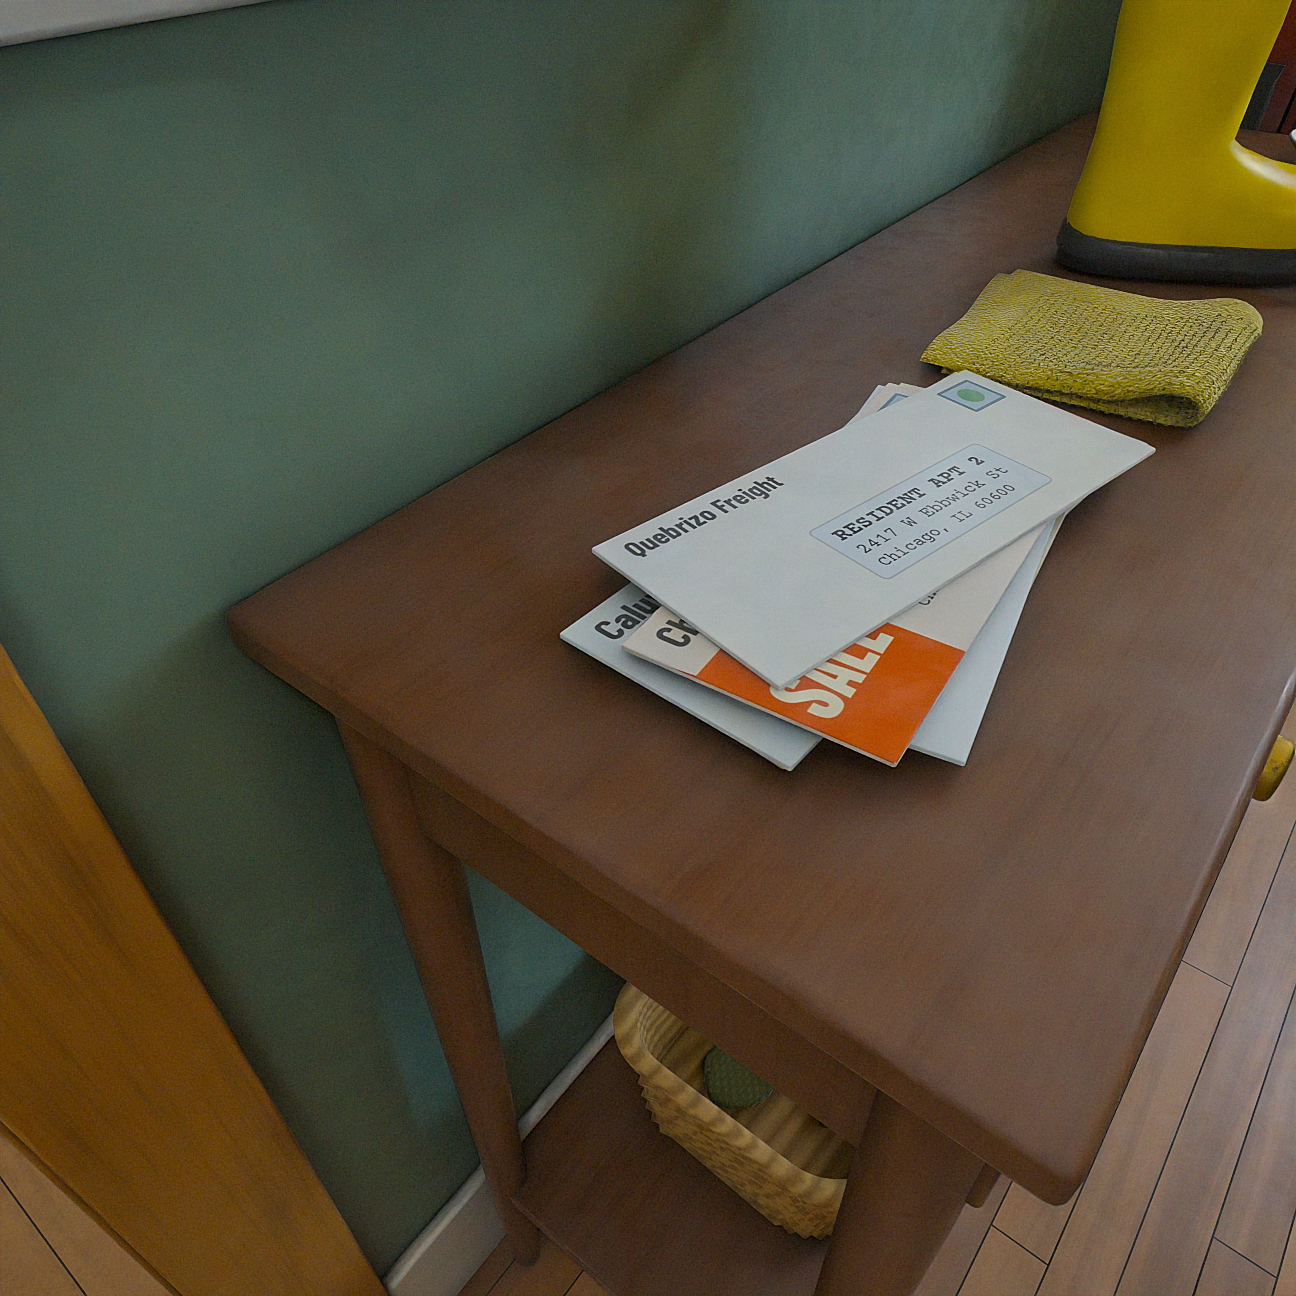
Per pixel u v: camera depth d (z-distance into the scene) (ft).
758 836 1.026
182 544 1.250
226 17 1.035
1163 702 1.166
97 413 1.099
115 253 1.045
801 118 1.946
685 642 1.161
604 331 1.737
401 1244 2.635
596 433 1.655
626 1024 2.513
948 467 1.427
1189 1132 3.339
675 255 1.808
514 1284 3.025
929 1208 1.114
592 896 1.306
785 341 1.914
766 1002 0.935
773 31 1.765
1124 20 1.874
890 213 2.415
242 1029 1.740
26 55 0.913
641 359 1.856
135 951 1.394
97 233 1.023
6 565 1.089
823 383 1.781
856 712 1.071
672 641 1.162
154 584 1.242
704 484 1.533
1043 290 1.994
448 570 1.375
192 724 1.379
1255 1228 3.118
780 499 1.369
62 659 1.186
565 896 1.361
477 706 1.174
